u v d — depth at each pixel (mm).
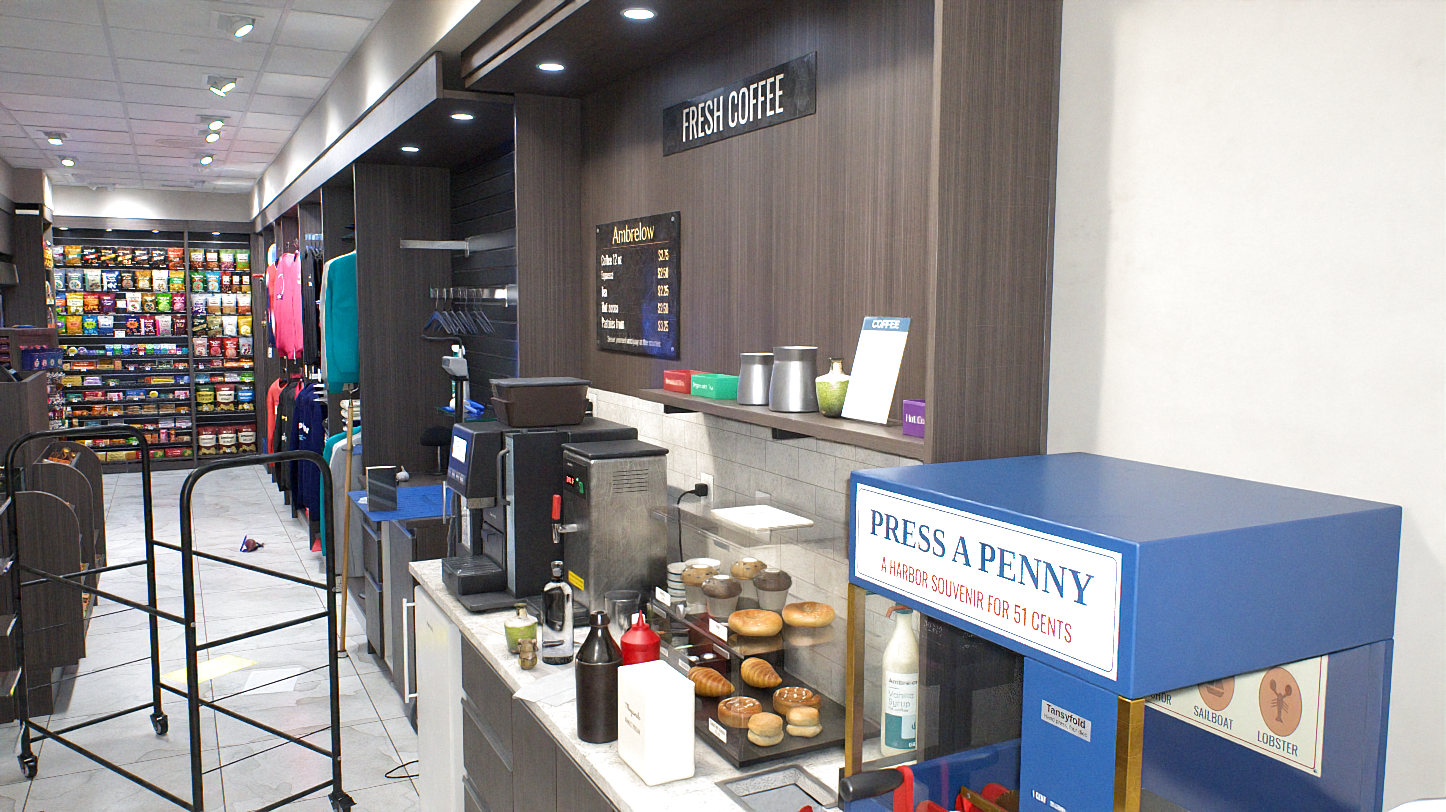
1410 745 1248
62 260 10408
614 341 3350
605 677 2036
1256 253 1399
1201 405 1483
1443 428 1202
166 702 4620
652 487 2828
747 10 2474
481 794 2908
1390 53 1237
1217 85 1441
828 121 2248
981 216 1635
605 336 3418
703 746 2041
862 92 2135
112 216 10397
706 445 2814
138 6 3944
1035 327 1707
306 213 7224
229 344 11117
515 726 2520
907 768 1341
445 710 3077
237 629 5647
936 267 1604
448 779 3078
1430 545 1219
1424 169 1208
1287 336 1365
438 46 3325
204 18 4107
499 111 3645
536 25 2736
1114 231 1607
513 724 2534
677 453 2978
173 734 4281
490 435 2963
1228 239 1435
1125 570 1052
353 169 5061
